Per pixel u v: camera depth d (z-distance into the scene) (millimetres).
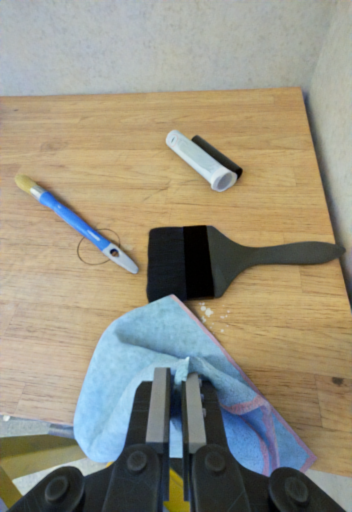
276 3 440
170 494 786
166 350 268
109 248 336
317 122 469
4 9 498
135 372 244
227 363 258
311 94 512
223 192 384
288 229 339
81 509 63
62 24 501
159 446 76
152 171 424
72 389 261
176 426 105
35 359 280
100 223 375
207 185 395
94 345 283
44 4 482
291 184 380
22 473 349
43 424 1048
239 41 485
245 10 451
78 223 358
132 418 89
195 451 77
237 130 461
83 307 308
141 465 67
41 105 576
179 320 281
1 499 247
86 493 67
